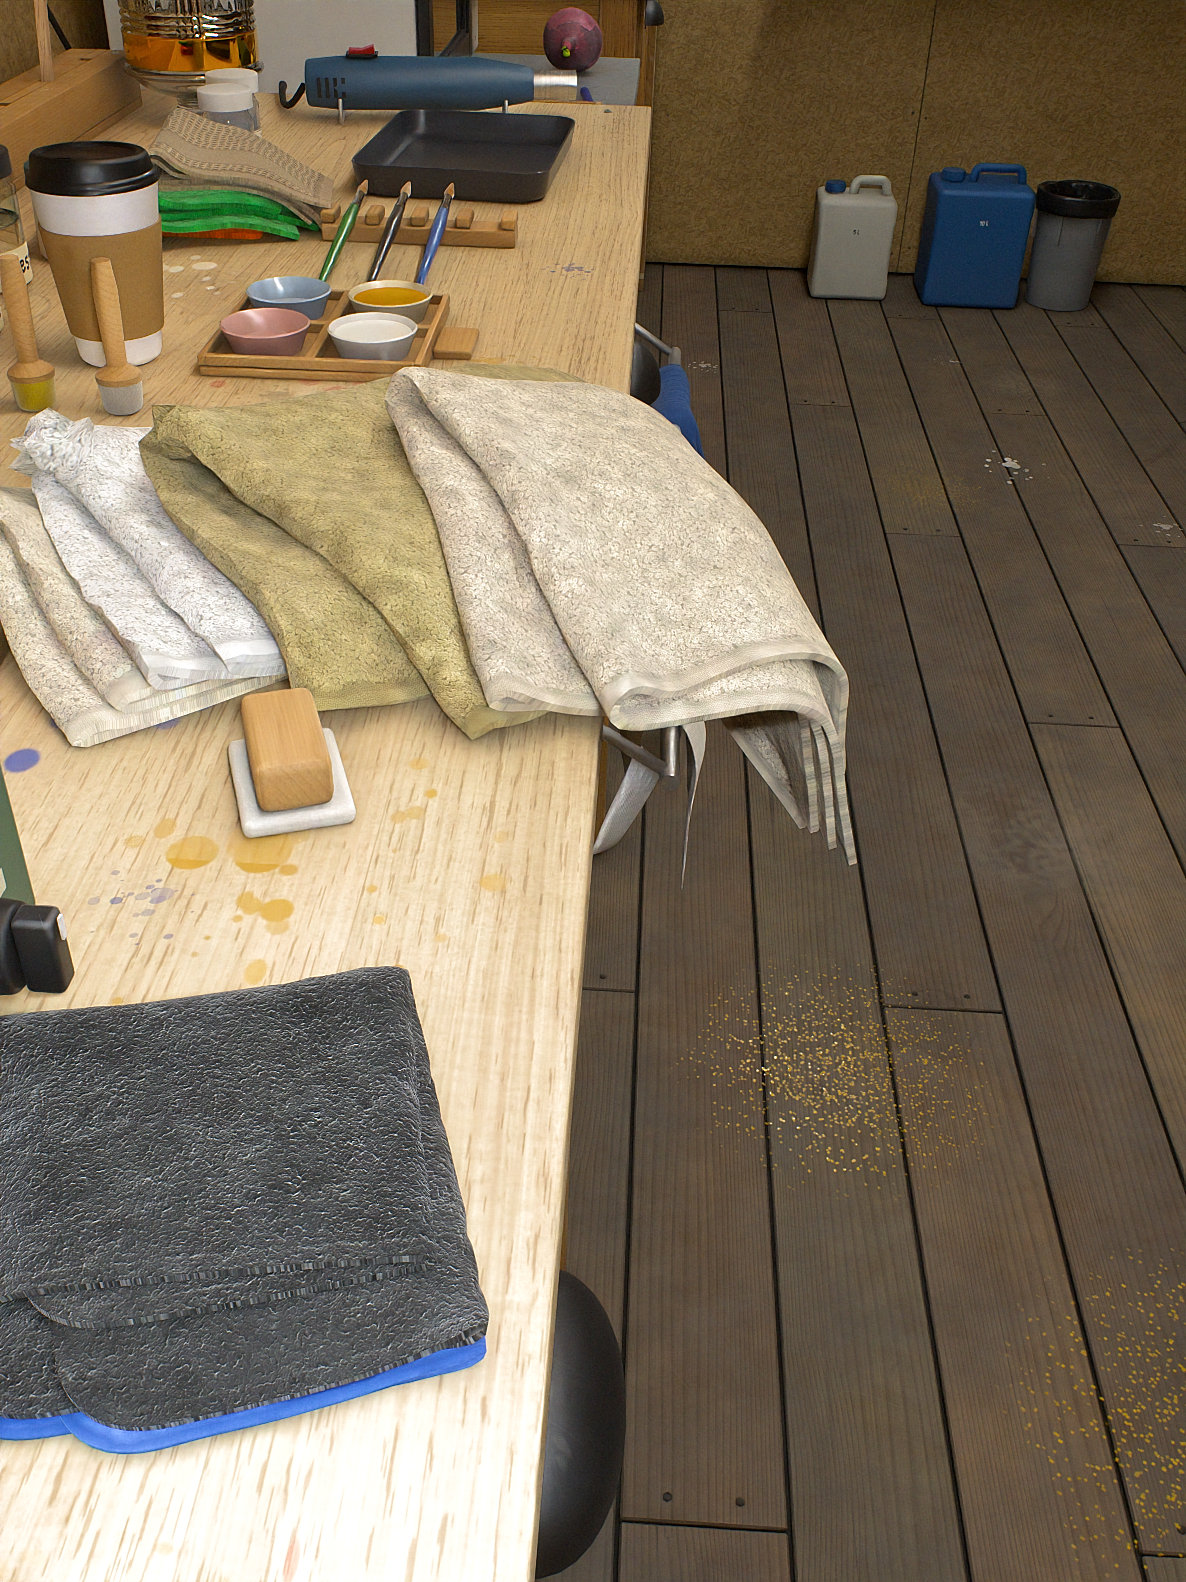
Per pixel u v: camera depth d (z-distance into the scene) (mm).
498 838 462
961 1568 1126
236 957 415
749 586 558
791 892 1784
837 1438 1212
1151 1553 1140
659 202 3768
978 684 2186
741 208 3765
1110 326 3554
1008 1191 1423
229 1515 286
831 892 1786
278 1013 378
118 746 499
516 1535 284
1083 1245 1373
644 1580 1113
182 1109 352
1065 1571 1126
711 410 3043
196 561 538
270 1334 310
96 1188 333
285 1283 316
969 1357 1275
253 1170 338
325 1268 320
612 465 569
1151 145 3618
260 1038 371
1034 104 3580
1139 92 3550
